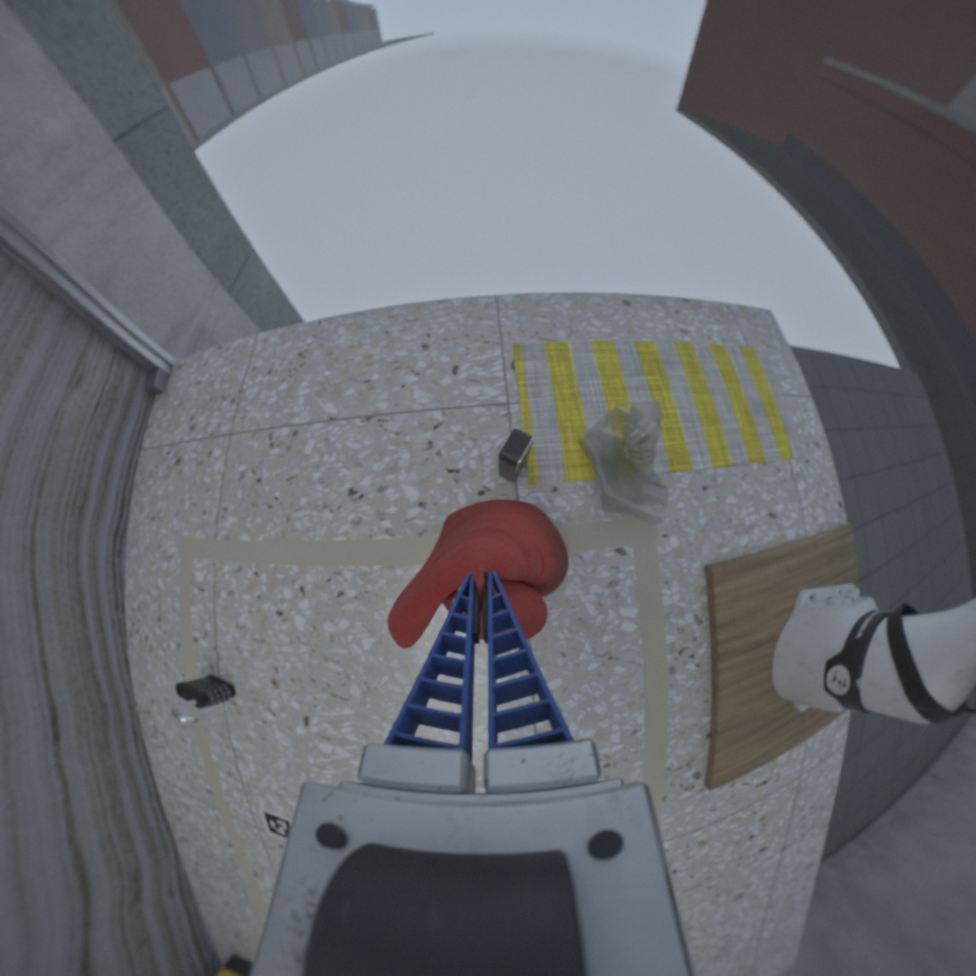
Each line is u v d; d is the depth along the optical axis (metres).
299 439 0.420
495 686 0.082
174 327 0.570
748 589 0.319
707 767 0.255
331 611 0.347
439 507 0.385
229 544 0.373
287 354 0.470
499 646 0.102
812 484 0.373
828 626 0.231
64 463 0.244
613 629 0.333
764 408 0.414
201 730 0.276
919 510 1.090
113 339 0.330
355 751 0.288
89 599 0.255
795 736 0.236
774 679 0.272
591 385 0.429
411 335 0.467
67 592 0.213
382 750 0.061
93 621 0.250
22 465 0.161
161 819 0.174
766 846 0.170
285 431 0.425
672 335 0.459
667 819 0.233
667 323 0.467
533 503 0.383
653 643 0.324
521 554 0.178
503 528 0.210
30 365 0.164
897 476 1.190
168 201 0.424
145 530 0.379
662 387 0.427
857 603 0.231
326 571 0.363
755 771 0.240
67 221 0.178
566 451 0.401
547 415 0.417
